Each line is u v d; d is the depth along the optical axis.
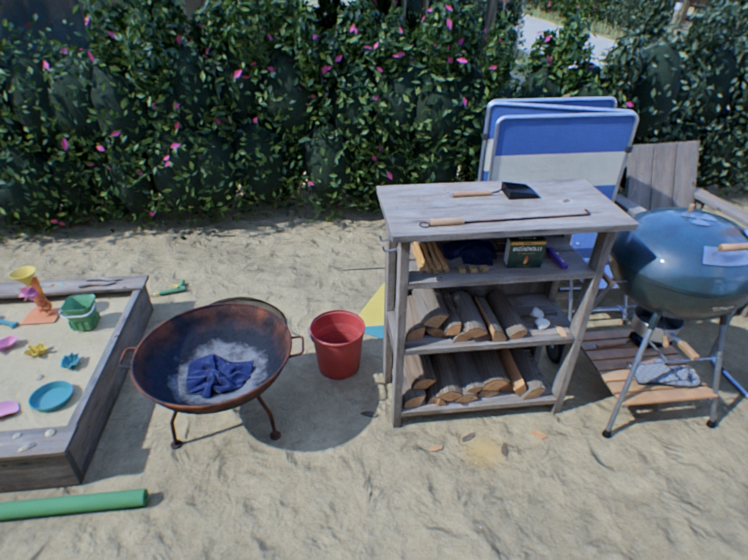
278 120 3.590
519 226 1.726
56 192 3.463
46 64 3.002
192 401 2.035
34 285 2.603
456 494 2.006
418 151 3.805
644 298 1.976
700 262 1.818
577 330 2.073
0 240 3.727
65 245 3.673
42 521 1.904
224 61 3.412
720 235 1.870
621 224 1.743
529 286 2.345
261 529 1.880
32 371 2.337
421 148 3.752
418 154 3.667
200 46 3.445
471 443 2.214
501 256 2.001
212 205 3.679
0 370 2.341
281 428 2.282
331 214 3.828
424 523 1.903
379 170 3.837
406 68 3.463
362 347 2.745
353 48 3.429
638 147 3.035
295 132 3.600
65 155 3.554
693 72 3.677
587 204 1.878
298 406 2.390
